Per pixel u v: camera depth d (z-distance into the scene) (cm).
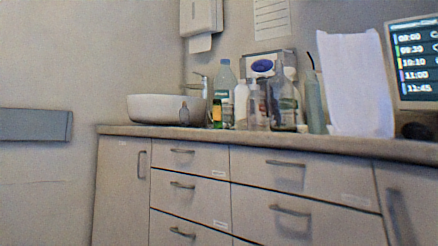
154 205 163.1
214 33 234.2
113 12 235.6
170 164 159.2
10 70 199.5
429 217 89.0
